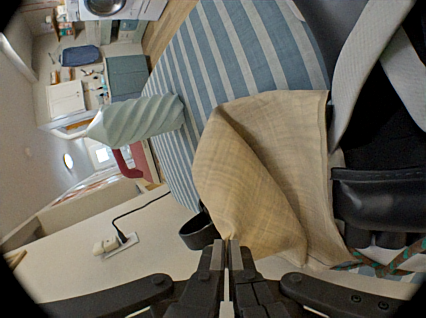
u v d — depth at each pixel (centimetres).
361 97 6.2
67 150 257.3
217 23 13.4
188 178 31.3
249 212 10.5
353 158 7.0
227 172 11.1
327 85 8.6
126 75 204.8
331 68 5.5
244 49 12.5
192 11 15.2
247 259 6.6
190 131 24.4
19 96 89.3
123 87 201.9
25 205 69.5
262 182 12.2
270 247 9.5
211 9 13.1
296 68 9.9
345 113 5.3
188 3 123.5
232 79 14.8
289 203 13.6
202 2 13.5
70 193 149.7
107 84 183.2
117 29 212.7
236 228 8.9
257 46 11.5
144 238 34.4
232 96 15.6
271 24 9.7
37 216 72.5
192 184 30.8
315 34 5.5
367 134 6.5
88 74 184.1
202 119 20.9
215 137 13.5
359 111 6.5
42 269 17.7
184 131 25.9
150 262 24.8
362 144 7.5
